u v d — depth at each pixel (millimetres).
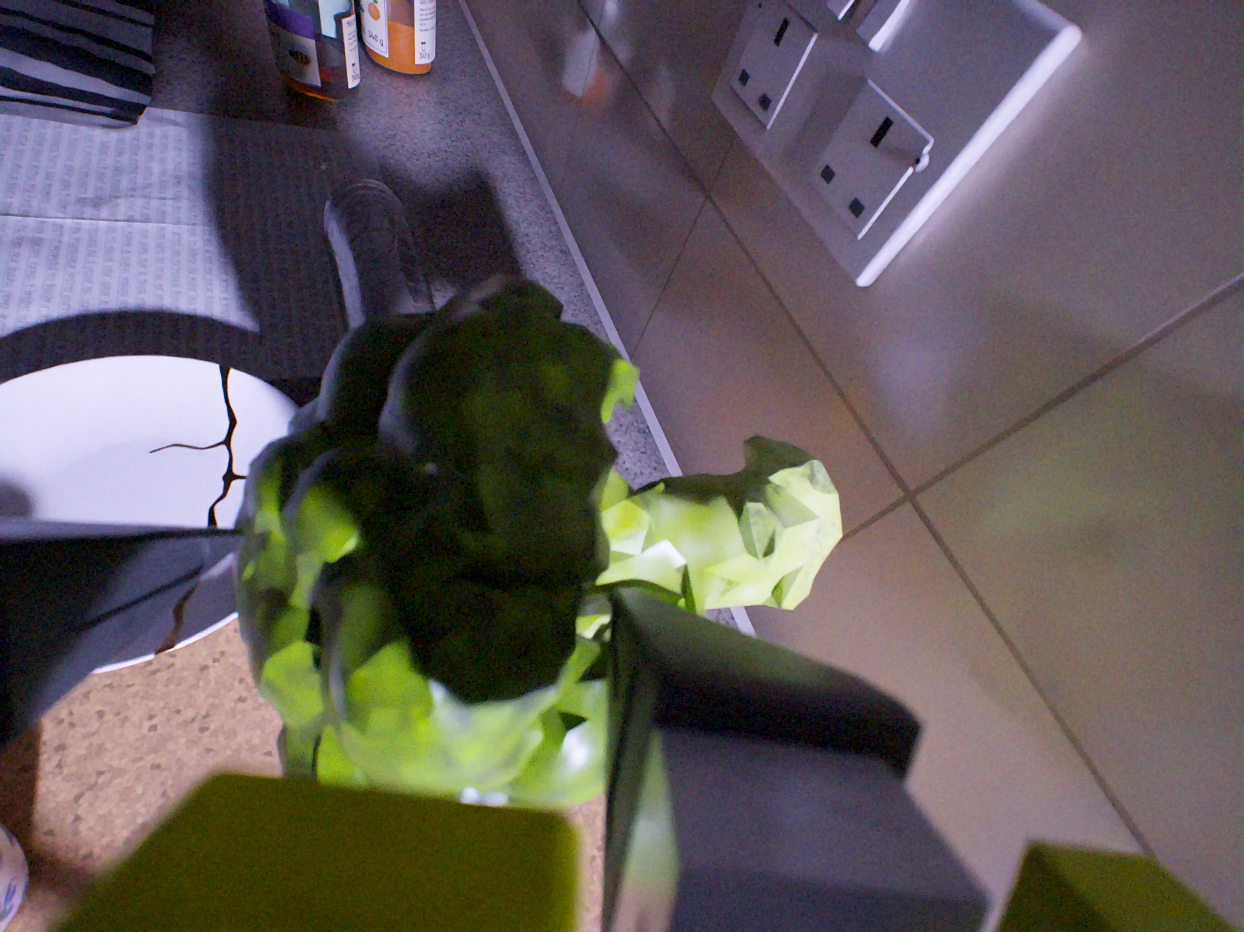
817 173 213
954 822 207
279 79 464
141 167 359
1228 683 133
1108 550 152
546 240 458
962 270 177
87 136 359
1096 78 140
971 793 199
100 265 308
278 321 325
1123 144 137
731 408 297
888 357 206
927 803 216
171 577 87
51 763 189
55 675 69
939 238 182
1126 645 151
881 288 205
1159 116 131
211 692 214
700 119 288
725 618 310
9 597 61
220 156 388
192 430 262
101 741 196
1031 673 174
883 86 184
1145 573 145
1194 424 133
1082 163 145
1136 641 149
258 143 409
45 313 282
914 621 211
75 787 187
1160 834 149
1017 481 171
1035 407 163
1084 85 143
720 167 279
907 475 205
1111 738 157
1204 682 137
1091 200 145
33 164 332
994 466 176
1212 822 139
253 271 340
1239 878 136
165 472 249
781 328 255
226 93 431
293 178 400
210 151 388
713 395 310
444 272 396
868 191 194
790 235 242
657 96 321
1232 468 128
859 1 188
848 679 58
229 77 443
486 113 545
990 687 187
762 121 236
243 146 402
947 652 200
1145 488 143
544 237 459
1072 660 163
